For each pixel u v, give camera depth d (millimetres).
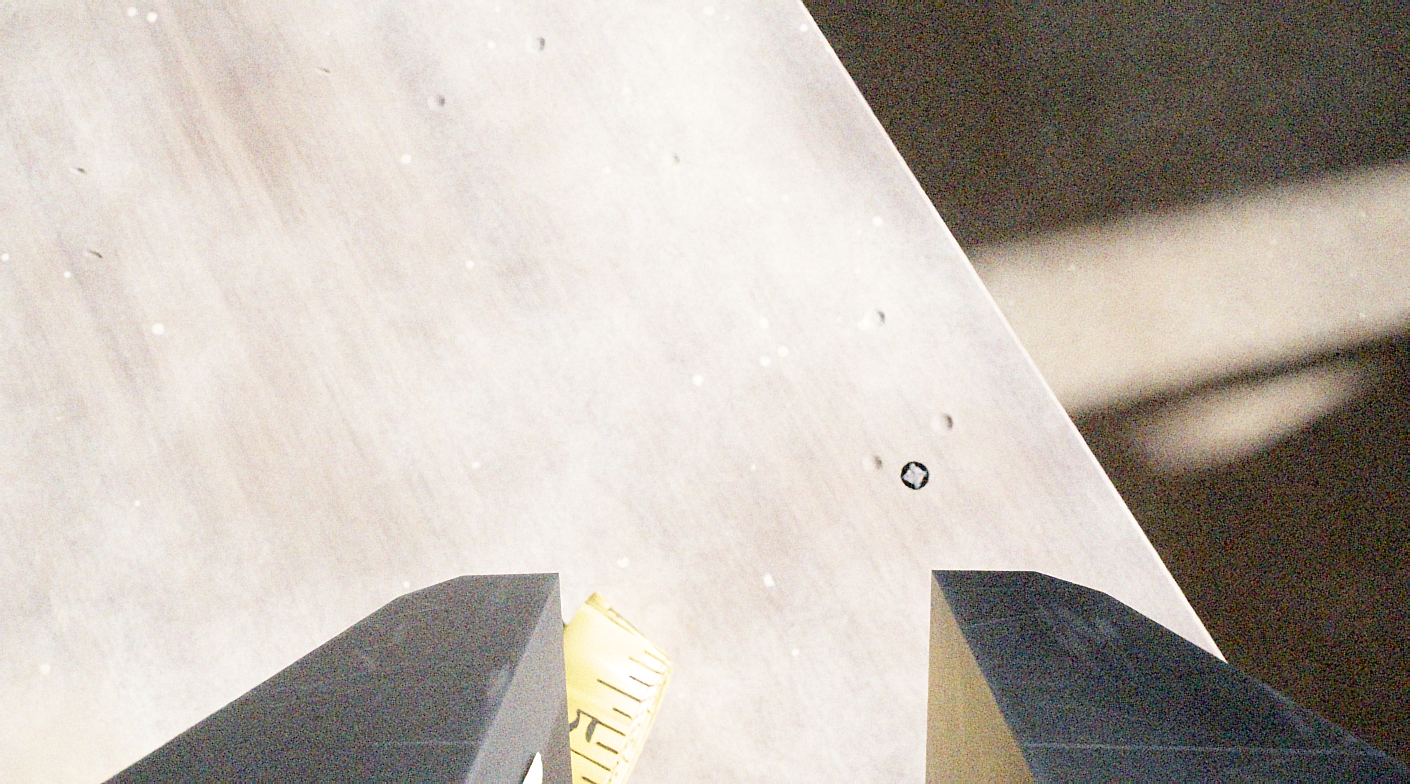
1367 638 965
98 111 221
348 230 214
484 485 203
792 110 214
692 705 194
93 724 198
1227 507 992
